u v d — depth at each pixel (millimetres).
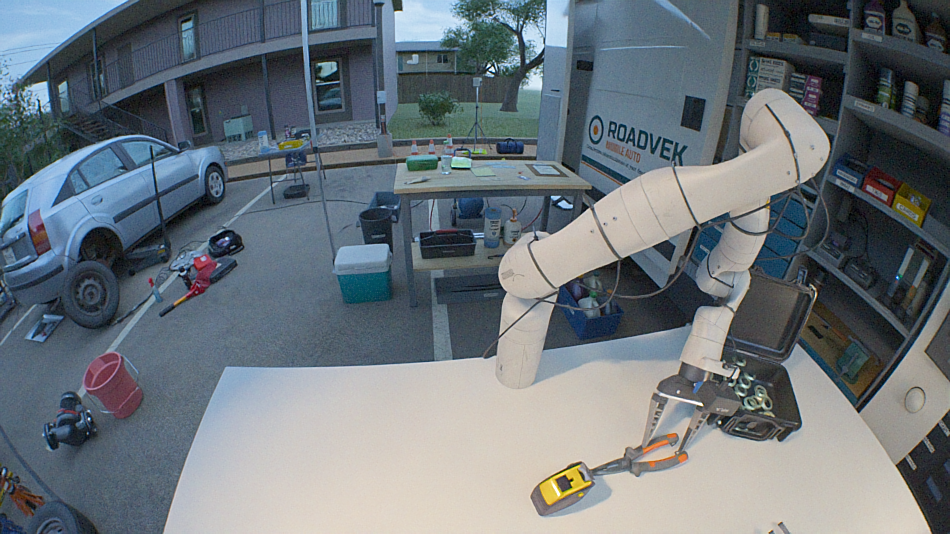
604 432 559
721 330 460
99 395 1017
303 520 399
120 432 1082
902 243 601
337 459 506
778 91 240
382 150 5585
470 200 3132
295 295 2302
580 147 2658
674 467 473
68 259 1489
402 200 1814
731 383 613
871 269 621
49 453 724
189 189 3401
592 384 663
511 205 3897
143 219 2532
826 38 567
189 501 370
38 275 1245
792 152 223
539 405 623
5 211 1114
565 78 2234
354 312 2164
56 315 1695
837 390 520
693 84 1255
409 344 1926
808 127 202
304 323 2043
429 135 7498
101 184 1905
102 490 761
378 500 448
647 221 360
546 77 2767
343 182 4725
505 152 5908
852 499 265
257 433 526
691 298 1553
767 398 546
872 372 662
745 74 1064
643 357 723
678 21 1228
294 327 2003
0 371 898
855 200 856
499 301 2300
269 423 550
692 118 1306
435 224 3390
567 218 3607
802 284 524
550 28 2468
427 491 469
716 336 462
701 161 1319
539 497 413
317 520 403
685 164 1423
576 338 1977
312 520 402
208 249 2827
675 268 1667
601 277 2576
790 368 627
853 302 901
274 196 4294
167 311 2003
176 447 1135
